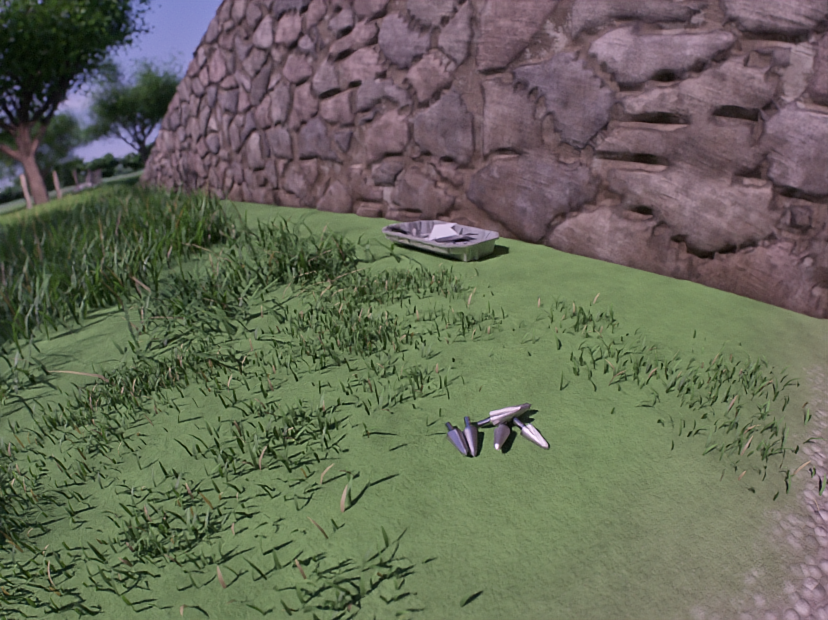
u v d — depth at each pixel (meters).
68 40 6.103
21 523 0.344
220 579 0.323
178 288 1.066
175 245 1.539
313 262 1.250
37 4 5.067
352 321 0.864
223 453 0.491
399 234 1.369
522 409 0.548
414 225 1.562
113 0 6.357
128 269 1.168
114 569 0.305
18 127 7.794
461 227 1.471
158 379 0.650
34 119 8.163
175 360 0.710
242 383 0.664
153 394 0.601
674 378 0.589
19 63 6.045
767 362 0.617
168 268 1.421
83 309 1.011
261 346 0.761
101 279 1.109
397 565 0.339
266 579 0.338
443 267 1.143
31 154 8.569
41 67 6.388
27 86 6.825
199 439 0.505
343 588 0.320
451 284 1.019
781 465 0.395
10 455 0.455
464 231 1.463
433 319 0.819
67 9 5.829
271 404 0.586
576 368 0.649
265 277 1.167
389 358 0.713
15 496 0.370
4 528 0.321
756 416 0.473
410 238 1.330
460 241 1.350
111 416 0.546
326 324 0.857
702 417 0.513
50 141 26.261
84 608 0.264
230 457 0.490
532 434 0.507
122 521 0.364
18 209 12.385
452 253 1.237
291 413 0.565
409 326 0.845
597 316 0.835
